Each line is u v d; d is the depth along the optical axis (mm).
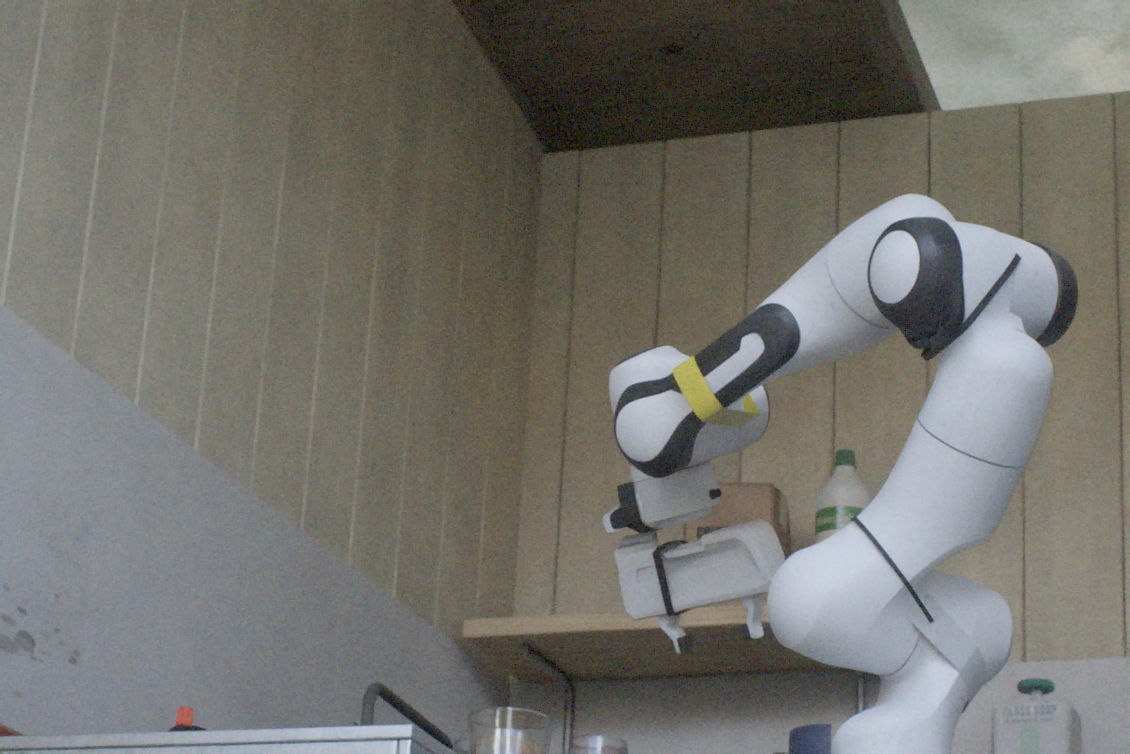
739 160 4263
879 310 2544
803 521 4005
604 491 4135
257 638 3286
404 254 3817
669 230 4261
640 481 2914
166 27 3189
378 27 3790
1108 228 4007
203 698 3142
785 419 4075
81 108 2985
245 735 2244
